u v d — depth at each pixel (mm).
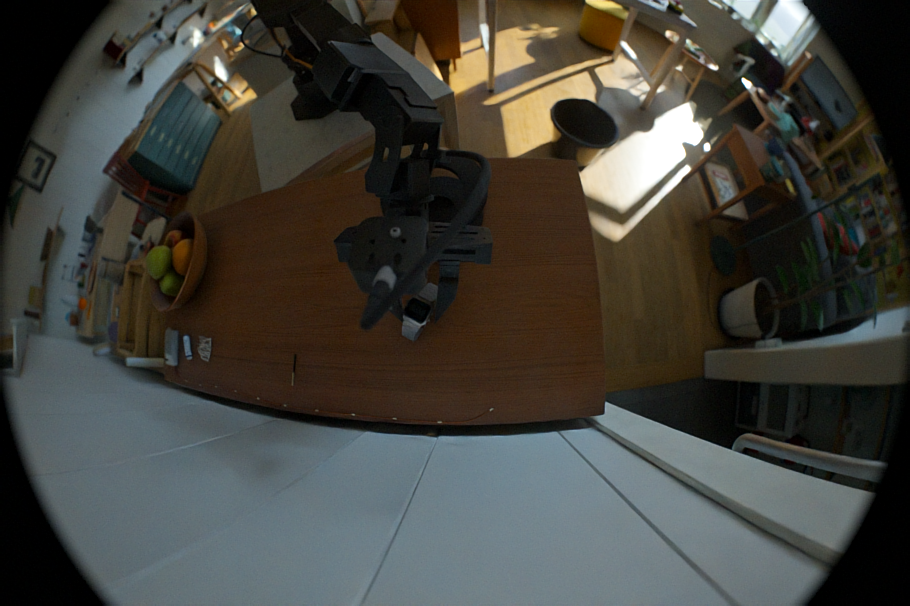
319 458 229
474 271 351
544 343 330
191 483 115
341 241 234
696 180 1143
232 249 392
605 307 1087
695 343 1019
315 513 135
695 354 1011
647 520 107
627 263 1107
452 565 99
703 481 111
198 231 337
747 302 793
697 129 1201
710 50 1131
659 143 1195
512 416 320
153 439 148
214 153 1485
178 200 1458
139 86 652
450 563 101
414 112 171
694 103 1238
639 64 1075
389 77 163
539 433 318
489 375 330
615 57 1290
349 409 335
